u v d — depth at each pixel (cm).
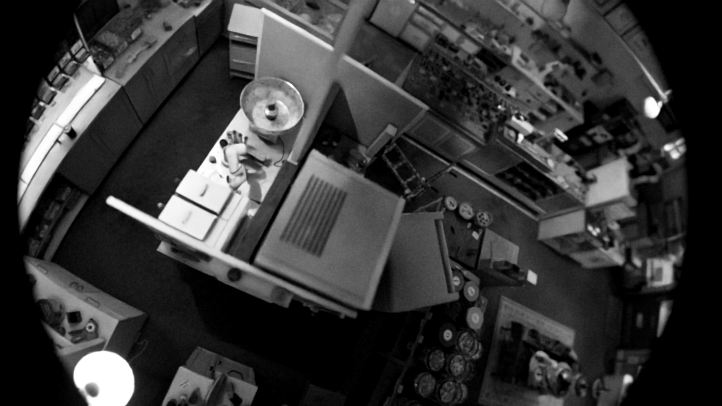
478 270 337.7
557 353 383.9
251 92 262.4
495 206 478.3
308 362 314.9
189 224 186.1
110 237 279.3
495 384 386.7
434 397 256.5
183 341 278.4
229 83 373.9
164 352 269.1
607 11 367.7
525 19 429.4
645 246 542.9
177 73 326.7
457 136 405.5
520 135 379.8
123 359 246.1
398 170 429.2
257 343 302.8
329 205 160.9
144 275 282.2
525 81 484.3
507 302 432.6
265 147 283.4
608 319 513.3
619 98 479.3
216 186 198.9
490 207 473.6
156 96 308.3
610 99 490.1
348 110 272.7
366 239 163.3
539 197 470.4
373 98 247.5
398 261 243.1
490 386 383.1
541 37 444.7
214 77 368.8
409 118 252.6
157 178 312.2
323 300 165.3
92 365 72.0
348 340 336.9
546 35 439.0
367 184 173.4
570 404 426.0
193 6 298.2
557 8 239.2
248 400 226.6
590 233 412.3
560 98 491.1
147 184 306.7
